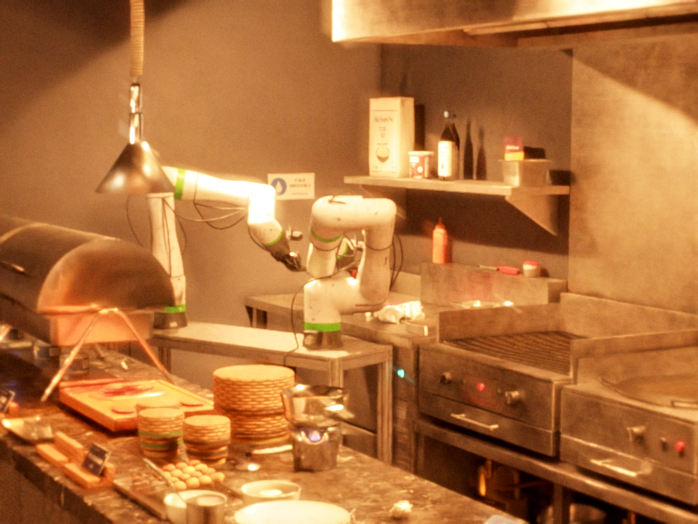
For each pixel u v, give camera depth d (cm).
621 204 511.1
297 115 638.9
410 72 635.8
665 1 342.3
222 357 631.0
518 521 272.6
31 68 576.5
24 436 343.5
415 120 633.8
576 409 428.4
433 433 497.5
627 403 407.4
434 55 617.6
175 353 619.5
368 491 294.6
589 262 528.7
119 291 394.0
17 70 573.7
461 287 588.8
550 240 549.9
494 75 578.3
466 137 598.4
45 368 411.6
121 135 598.2
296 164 640.9
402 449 517.4
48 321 390.6
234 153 625.1
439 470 519.0
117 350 565.9
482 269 583.2
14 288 404.2
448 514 277.3
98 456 303.5
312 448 310.1
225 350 524.1
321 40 641.7
